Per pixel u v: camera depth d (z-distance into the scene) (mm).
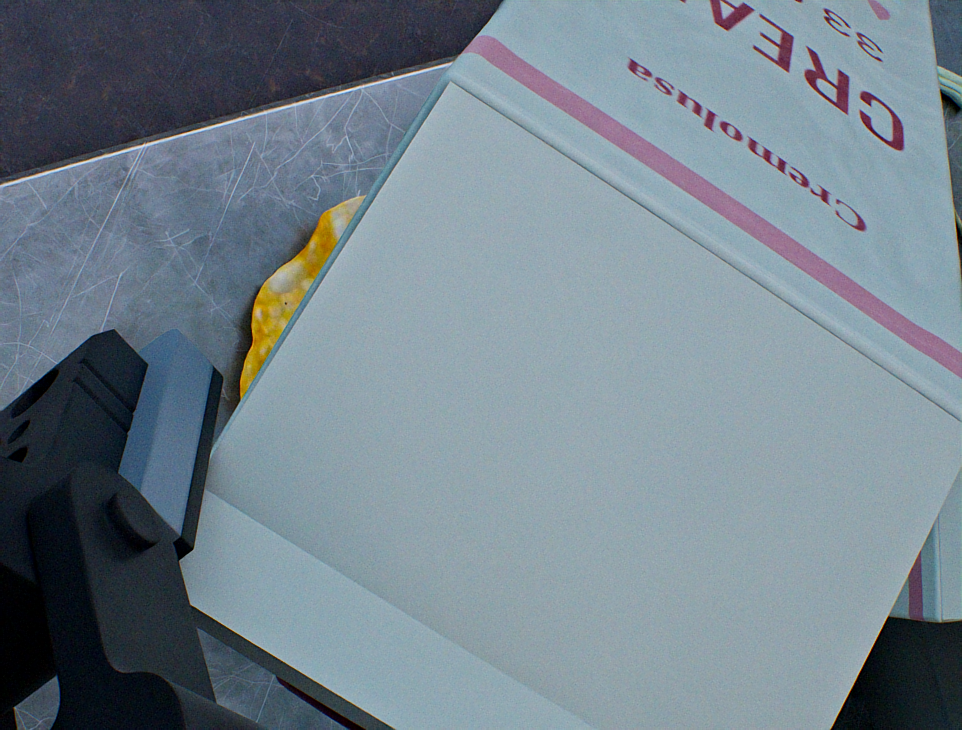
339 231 560
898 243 194
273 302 550
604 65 184
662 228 163
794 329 164
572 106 169
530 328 158
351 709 139
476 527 154
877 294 178
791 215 181
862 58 242
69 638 108
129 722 101
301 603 145
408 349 155
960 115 697
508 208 160
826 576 161
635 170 166
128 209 539
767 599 159
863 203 197
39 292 524
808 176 193
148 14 1082
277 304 551
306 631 142
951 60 698
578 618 154
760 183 183
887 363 166
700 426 160
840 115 216
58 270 527
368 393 153
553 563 155
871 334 168
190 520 132
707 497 159
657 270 162
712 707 156
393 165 167
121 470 135
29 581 113
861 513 163
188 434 143
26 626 116
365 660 144
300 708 547
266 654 138
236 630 138
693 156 177
